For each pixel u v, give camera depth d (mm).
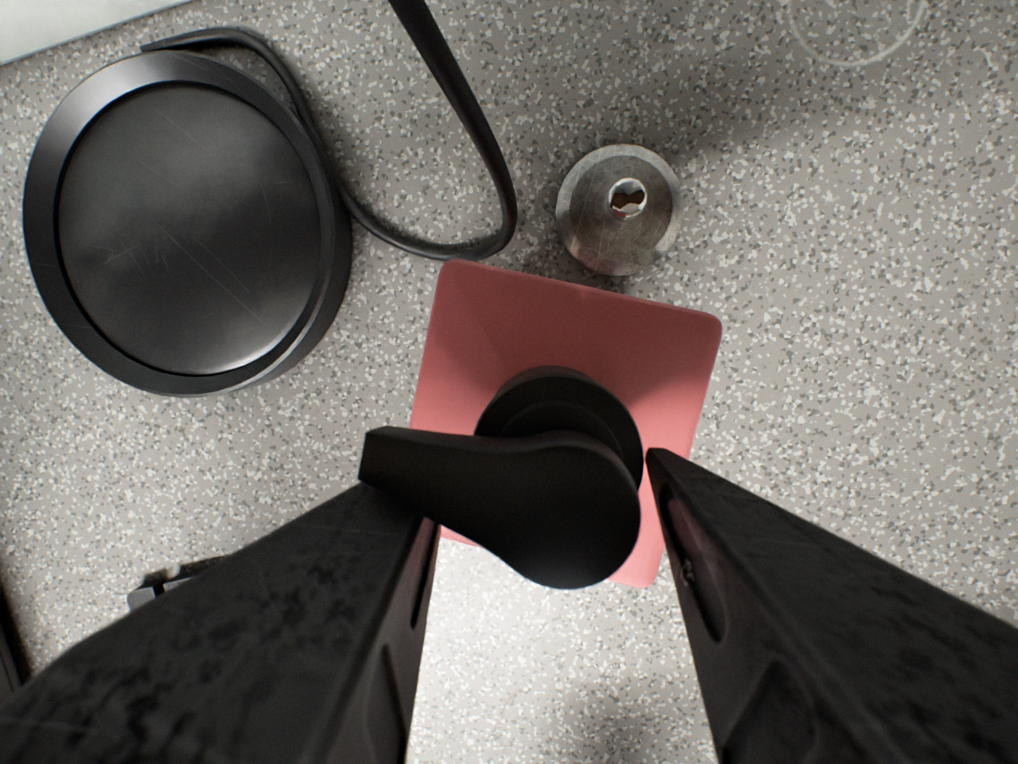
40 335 256
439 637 255
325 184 211
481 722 258
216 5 229
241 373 229
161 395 230
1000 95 205
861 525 229
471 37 221
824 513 230
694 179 219
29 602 275
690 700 246
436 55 92
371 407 244
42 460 264
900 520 227
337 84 228
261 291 226
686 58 214
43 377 258
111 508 263
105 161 226
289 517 255
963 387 218
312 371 245
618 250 218
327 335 242
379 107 228
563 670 250
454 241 231
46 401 260
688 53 213
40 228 229
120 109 223
